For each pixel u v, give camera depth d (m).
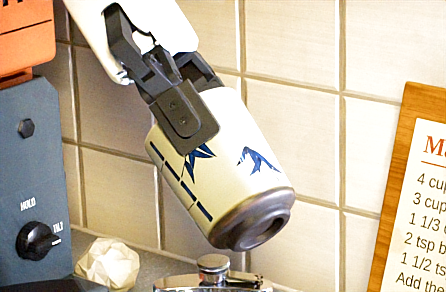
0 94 1.106
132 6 0.858
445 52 1.105
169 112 0.855
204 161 0.865
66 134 1.413
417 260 1.079
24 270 1.168
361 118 1.175
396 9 1.122
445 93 1.074
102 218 1.416
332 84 1.184
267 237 0.896
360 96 1.169
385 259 1.107
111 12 0.861
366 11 1.140
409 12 1.115
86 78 1.371
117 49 0.828
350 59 1.165
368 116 1.170
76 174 1.421
